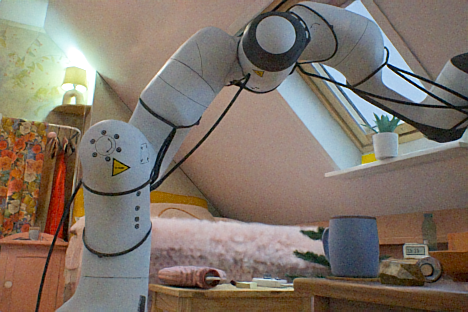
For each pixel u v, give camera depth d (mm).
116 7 3115
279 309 1642
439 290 510
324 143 2599
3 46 4057
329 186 2817
